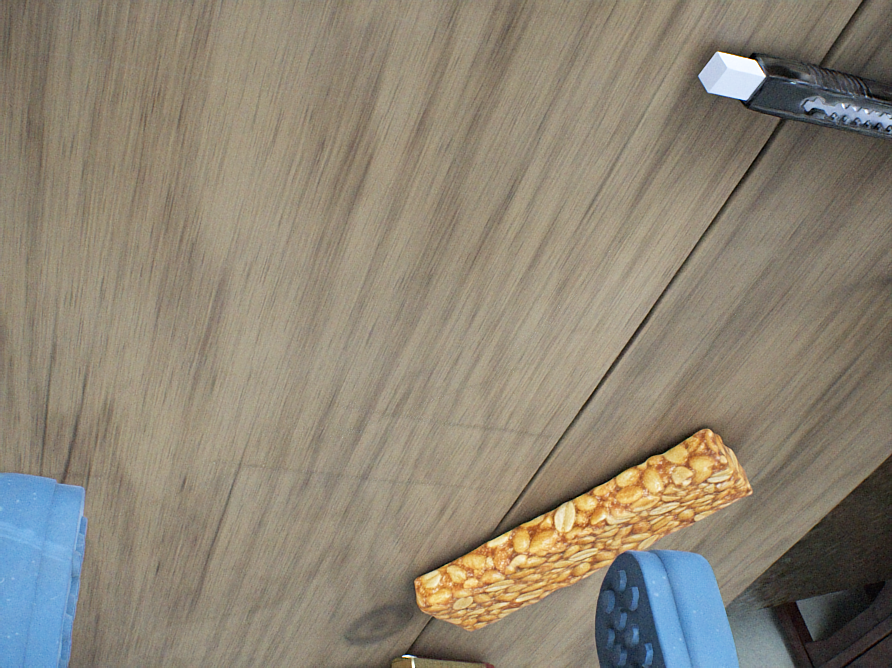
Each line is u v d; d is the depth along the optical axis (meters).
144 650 0.413
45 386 0.270
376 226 0.260
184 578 0.375
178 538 0.351
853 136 0.287
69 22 0.191
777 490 0.474
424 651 0.503
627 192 0.277
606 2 0.225
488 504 0.397
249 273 0.260
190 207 0.237
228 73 0.211
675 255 0.306
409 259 0.273
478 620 0.442
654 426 0.387
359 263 0.269
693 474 0.392
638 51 0.239
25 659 0.116
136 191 0.228
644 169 0.272
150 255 0.245
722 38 0.243
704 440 0.394
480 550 0.417
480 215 0.268
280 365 0.292
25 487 0.131
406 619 0.464
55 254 0.235
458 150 0.248
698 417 0.392
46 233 0.230
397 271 0.276
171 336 0.269
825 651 2.579
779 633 2.744
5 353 0.256
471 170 0.254
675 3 0.231
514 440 0.364
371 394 0.317
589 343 0.330
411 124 0.237
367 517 0.377
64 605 0.122
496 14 0.219
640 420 0.380
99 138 0.214
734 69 0.240
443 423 0.342
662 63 0.244
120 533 0.338
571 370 0.339
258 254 0.255
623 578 0.152
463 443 0.355
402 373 0.313
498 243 0.279
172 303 0.260
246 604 0.406
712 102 0.259
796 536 0.532
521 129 0.248
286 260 0.260
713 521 0.480
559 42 0.230
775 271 0.329
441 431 0.345
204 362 0.282
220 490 0.335
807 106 0.257
